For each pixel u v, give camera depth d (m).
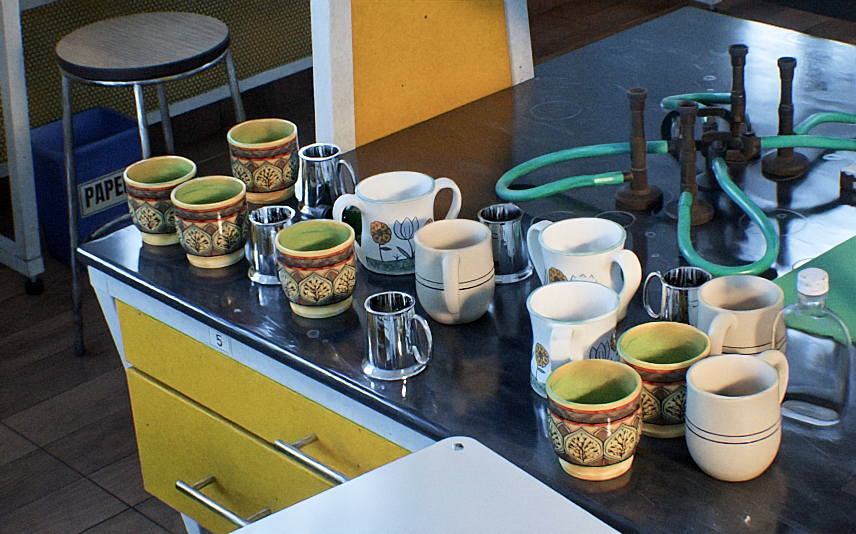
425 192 2.182
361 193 2.168
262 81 4.591
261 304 2.111
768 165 2.349
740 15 5.416
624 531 1.669
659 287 2.083
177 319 2.190
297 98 5.004
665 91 2.638
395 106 2.561
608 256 1.967
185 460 2.303
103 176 4.060
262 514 2.177
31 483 3.330
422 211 2.136
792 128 2.337
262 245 2.142
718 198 2.292
